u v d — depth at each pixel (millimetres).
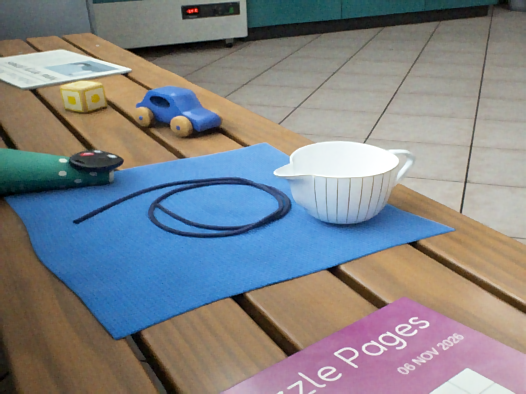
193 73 2878
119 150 777
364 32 3813
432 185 1640
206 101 978
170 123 818
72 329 437
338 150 603
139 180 684
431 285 481
